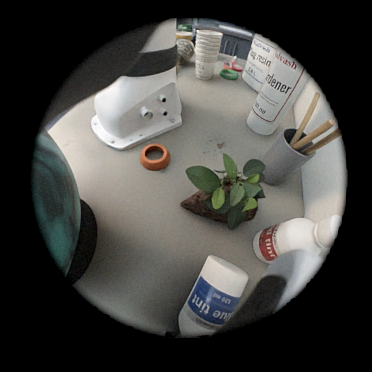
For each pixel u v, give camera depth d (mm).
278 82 222
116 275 168
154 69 216
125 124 252
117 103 227
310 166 272
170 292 164
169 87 253
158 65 215
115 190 227
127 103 230
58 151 109
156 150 273
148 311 151
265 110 272
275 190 250
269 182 248
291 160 191
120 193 226
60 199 92
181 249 192
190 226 208
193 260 186
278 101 245
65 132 285
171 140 291
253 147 299
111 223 201
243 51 1177
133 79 219
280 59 196
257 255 188
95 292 153
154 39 182
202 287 130
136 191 229
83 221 174
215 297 119
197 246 195
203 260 187
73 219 108
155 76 228
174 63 236
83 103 341
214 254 192
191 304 127
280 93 232
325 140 140
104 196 221
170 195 231
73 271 145
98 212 207
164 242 195
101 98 237
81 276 160
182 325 119
